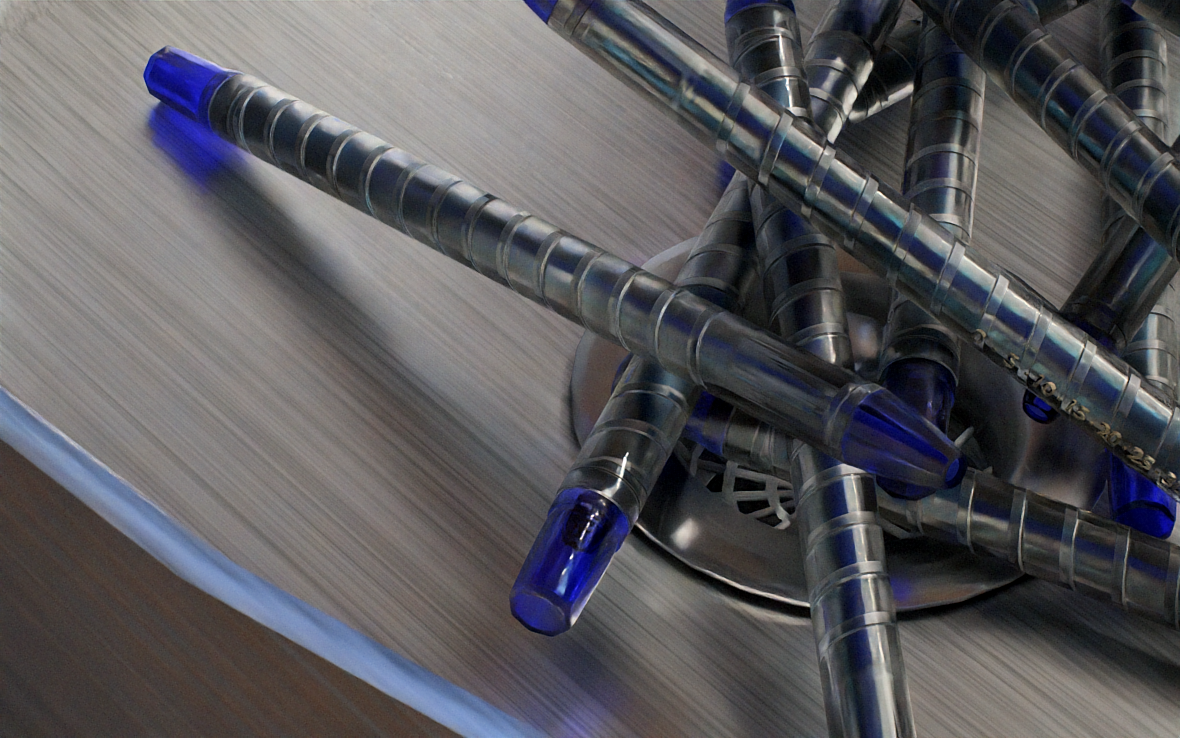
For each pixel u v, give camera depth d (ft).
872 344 1.198
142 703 0.487
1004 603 1.159
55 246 1.274
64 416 1.201
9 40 1.366
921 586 1.153
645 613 1.144
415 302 1.263
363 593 1.142
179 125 1.336
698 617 1.145
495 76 1.375
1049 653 1.139
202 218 1.293
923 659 1.135
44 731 0.482
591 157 1.338
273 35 1.386
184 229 1.287
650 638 1.135
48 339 1.232
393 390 1.224
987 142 1.360
